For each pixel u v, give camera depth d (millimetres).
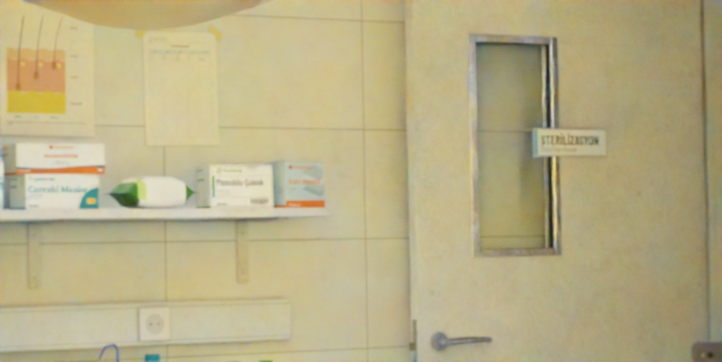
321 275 5531
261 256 5443
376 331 5609
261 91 5462
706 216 6019
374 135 5630
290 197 5195
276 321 5403
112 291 5228
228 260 5394
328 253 5544
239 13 5439
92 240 5206
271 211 5149
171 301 5300
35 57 5147
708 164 6015
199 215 5049
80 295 5184
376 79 5640
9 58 5112
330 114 5564
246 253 5414
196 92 5364
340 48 5588
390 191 5649
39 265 5126
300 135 5516
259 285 5437
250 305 5366
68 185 4899
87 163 4922
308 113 5530
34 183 4851
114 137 5247
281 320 5410
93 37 5227
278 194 5216
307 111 5529
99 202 5220
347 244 5575
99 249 5215
